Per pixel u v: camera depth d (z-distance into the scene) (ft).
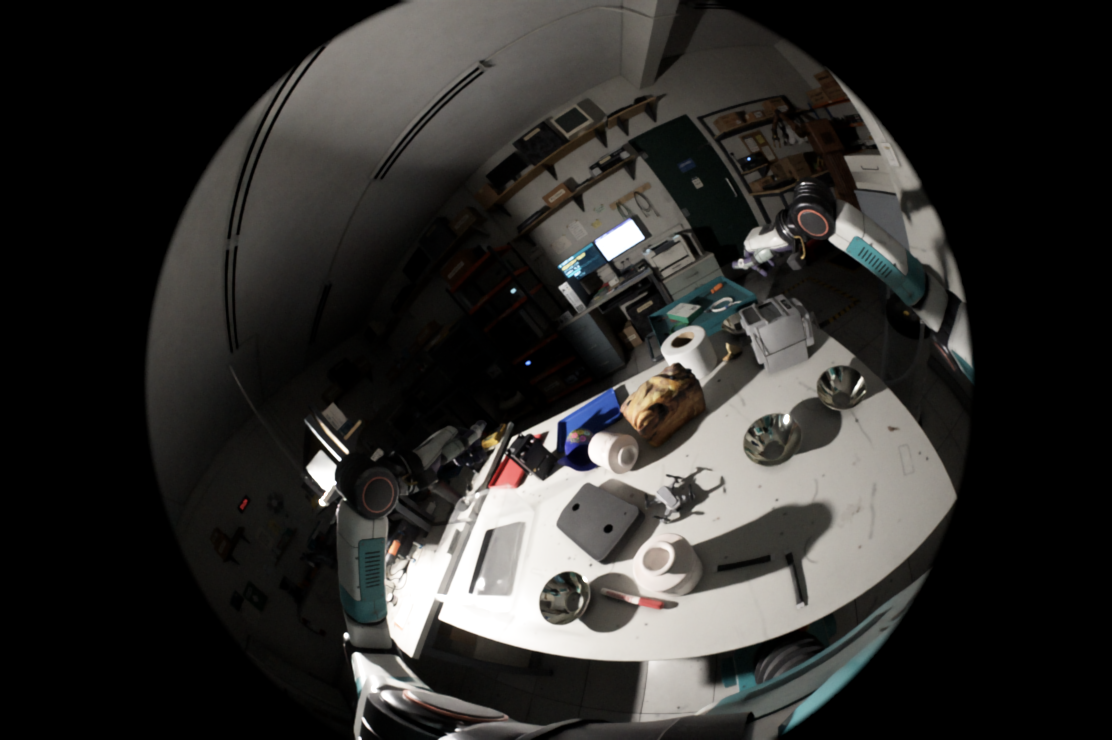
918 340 0.759
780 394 1.539
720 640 0.667
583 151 6.957
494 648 2.510
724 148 5.588
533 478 2.930
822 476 0.911
